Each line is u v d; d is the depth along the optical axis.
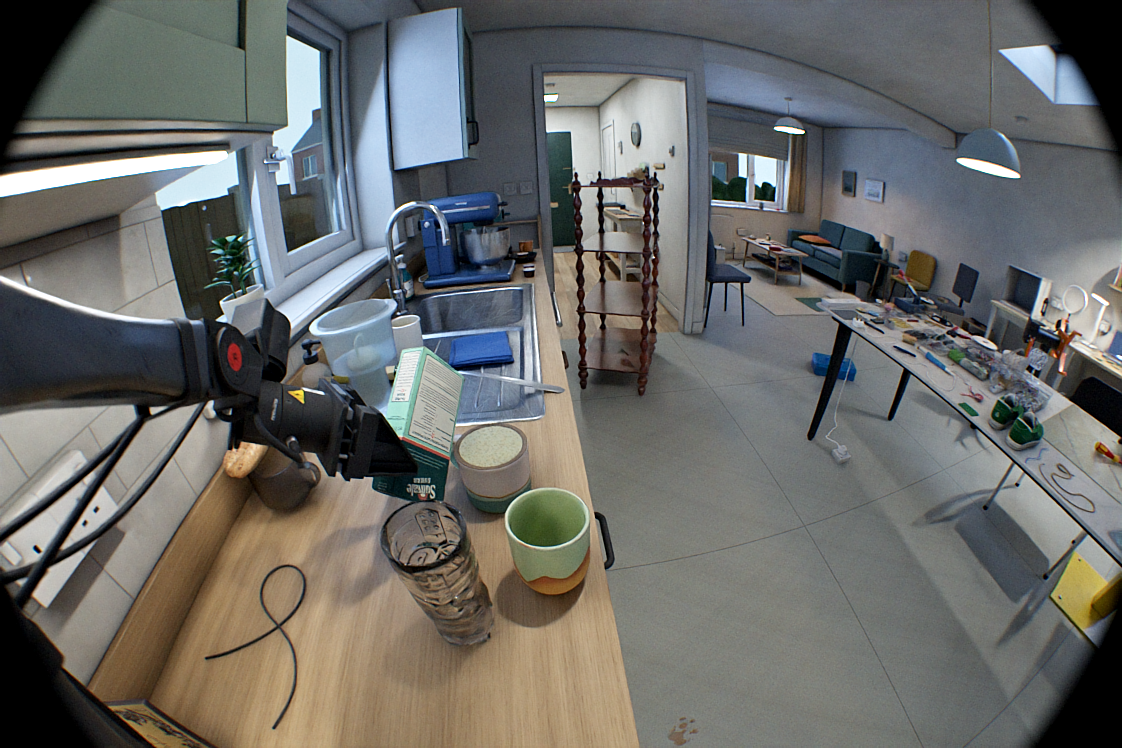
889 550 1.190
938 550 1.090
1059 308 1.506
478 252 1.459
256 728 0.203
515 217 2.678
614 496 1.728
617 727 0.259
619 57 2.137
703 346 3.007
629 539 1.508
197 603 0.315
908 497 1.410
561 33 2.021
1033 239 1.688
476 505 0.523
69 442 0.183
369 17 0.947
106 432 0.241
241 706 0.218
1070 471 0.452
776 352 2.874
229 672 0.249
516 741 0.249
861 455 1.748
